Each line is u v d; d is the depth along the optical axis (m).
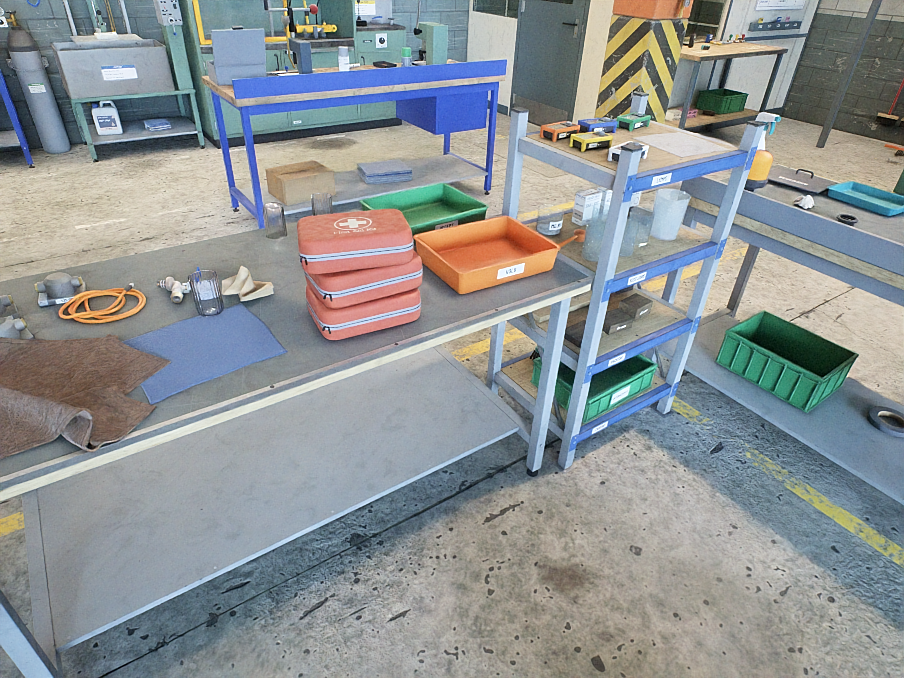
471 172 4.431
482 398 2.217
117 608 1.474
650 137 1.908
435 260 1.611
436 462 1.933
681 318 2.191
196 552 1.617
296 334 1.371
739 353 2.368
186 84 4.918
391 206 1.975
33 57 4.561
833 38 6.542
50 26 4.713
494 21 6.445
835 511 2.054
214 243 1.757
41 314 1.399
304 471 1.878
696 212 2.197
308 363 1.279
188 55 5.017
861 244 1.736
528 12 5.991
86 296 1.448
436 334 1.404
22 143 4.530
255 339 1.346
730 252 3.832
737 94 5.928
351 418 2.095
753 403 2.256
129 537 1.648
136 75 4.667
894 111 6.273
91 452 1.039
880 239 1.691
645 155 1.705
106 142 4.794
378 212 1.382
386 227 1.292
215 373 1.235
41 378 1.194
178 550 1.620
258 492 1.800
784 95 7.071
